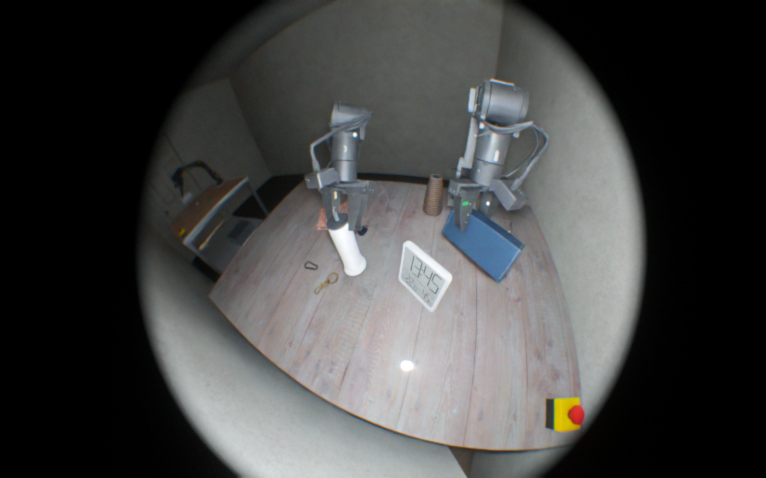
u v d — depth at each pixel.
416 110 1.794
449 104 1.614
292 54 1.422
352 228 0.315
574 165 0.390
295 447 0.165
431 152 2.169
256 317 0.421
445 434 0.232
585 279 0.328
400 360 0.343
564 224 0.459
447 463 0.234
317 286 0.484
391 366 0.336
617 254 0.217
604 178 0.258
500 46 0.919
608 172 0.239
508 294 0.407
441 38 1.086
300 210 0.760
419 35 1.118
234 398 0.184
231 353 0.346
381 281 0.479
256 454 0.106
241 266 0.564
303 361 0.346
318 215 0.713
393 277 0.484
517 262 0.467
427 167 2.366
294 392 0.383
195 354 0.199
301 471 0.121
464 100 1.517
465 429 0.232
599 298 0.260
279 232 0.672
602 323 0.231
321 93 1.858
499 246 0.254
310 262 0.539
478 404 0.259
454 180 0.243
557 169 0.497
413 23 1.031
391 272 0.496
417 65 1.378
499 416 0.232
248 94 1.918
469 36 0.983
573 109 0.340
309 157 2.819
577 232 0.386
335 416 0.357
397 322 0.401
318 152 2.687
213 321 0.455
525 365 0.285
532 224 0.567
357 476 0.153
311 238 0.622
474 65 1.191
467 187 0.254
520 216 0.602
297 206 0.789
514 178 0.941
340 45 1.326
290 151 2.802
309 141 2.544
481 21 0.825
